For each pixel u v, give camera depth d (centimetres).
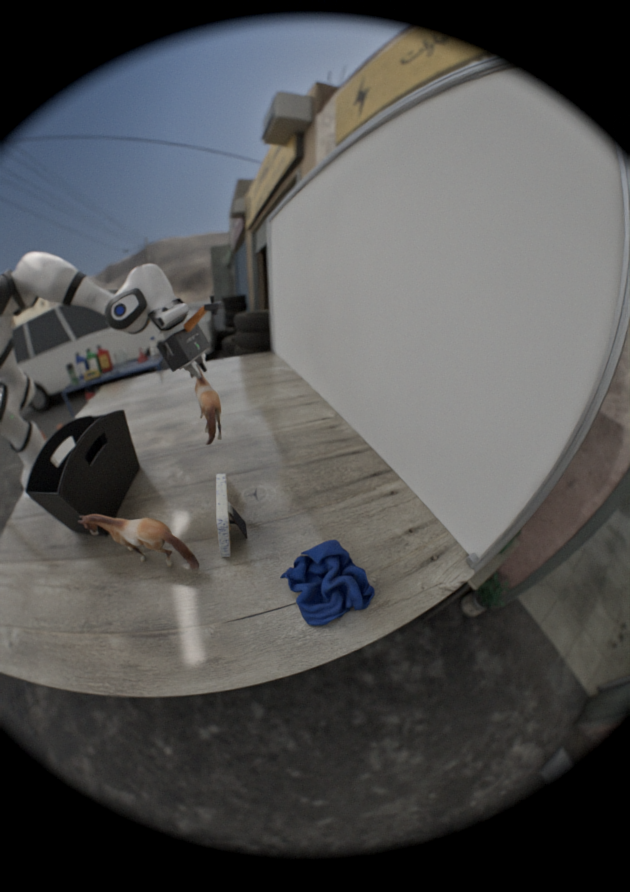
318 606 33.4
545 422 24.1
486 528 36.7
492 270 24.8
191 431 81.1
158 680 21.0
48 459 36.3
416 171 26.4
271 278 136.2
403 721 48.4
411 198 31.3
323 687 66.0
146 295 41.4
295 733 47.8
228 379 122.7
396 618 32.6
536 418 25.4
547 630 62.2
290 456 70.1
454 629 80.8
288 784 26.3
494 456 34.0
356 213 47.9
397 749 37.4
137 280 39.1
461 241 27.3
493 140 10.8
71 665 16.8
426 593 35.8
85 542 40.1
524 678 46.7
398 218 36.9
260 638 30.3
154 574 37.7
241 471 64.5
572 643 48.1
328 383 93.8
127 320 41.0
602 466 39.8
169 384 121.4
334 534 48.4
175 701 52.5
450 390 40.9
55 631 20.6
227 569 40.9
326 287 75.8
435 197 26.7
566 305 16.5
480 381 34.0
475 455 38.0
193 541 45.5
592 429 42.8
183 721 45.3
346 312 68.7
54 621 22.2
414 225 34.3
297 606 35.5
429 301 39.2
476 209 21.6
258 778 27.9
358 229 50.0
